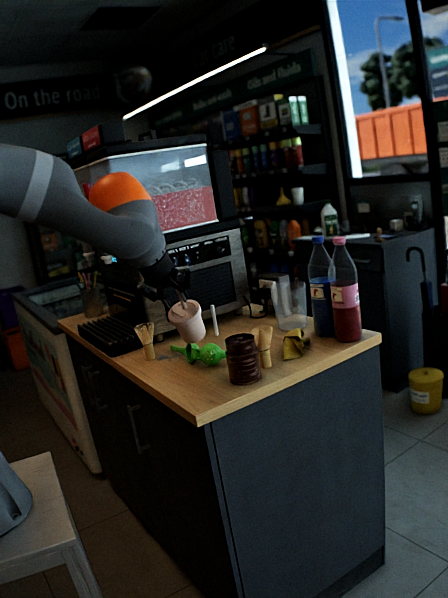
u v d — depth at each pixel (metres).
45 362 2.677
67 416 2.531
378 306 2.719
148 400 1.389
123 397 1.605
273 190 4.045
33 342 2.895
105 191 0.942
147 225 0.936
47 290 3.343
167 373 1.346
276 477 1.245
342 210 3.494
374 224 3.277
